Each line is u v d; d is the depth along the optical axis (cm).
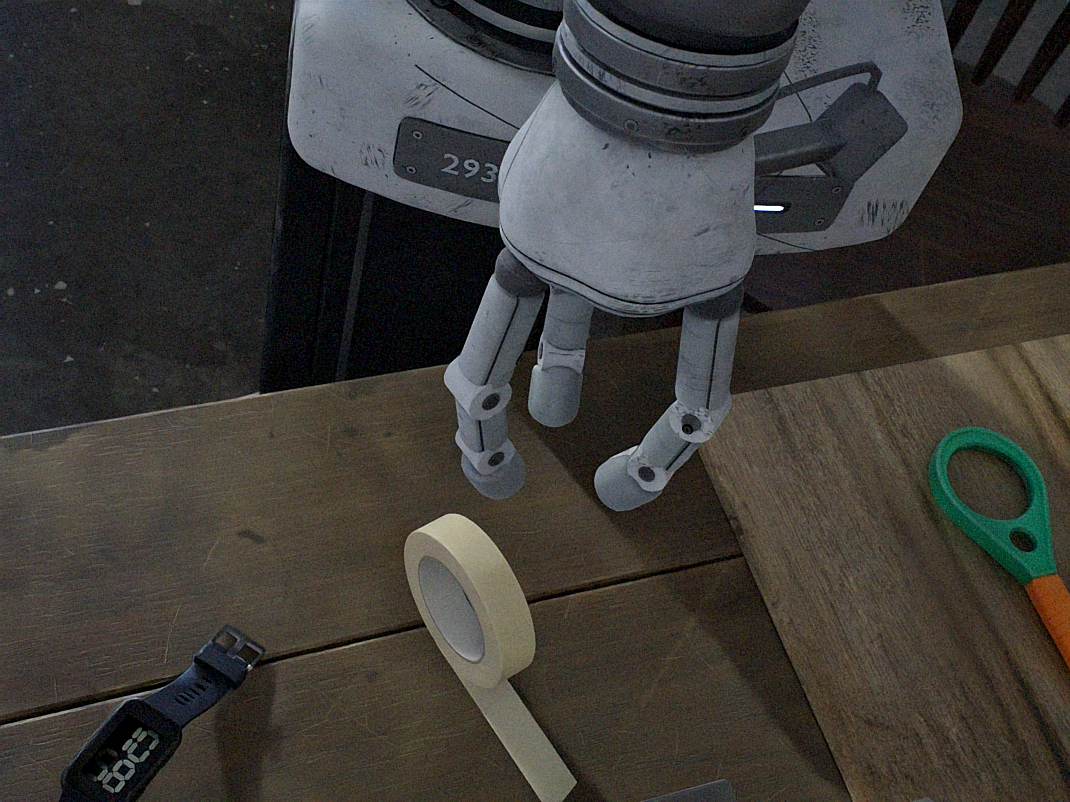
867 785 72.5
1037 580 79.4
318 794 67.4
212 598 71.6
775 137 45.2
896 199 65.0
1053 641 79.0
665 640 74.9
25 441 74.4
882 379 86.7
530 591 75.0
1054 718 76.5
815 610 77.3
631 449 48.2
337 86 59.5
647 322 155.6
